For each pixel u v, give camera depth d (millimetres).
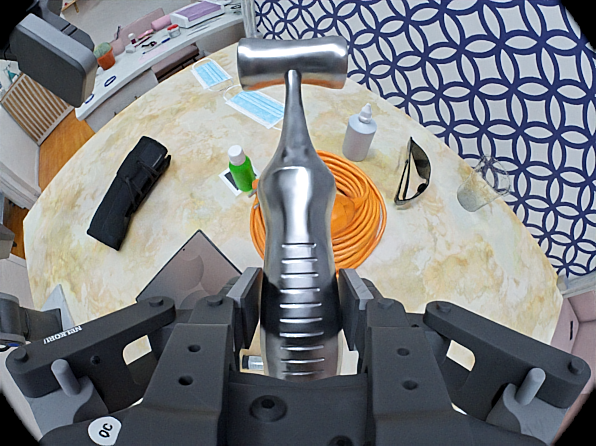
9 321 126
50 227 342
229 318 57
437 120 395
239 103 455
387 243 335
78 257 319
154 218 351
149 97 489
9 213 1274
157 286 302
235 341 66
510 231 340
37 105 1303
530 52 147
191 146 410
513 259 317
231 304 66
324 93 467
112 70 721
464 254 325
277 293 87
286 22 474
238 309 73
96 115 679
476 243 332
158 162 353
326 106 449
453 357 261
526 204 317
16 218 1246
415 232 342
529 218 324
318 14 396
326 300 86
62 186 387
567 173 199
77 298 287
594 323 365
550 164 227
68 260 315
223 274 310
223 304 65
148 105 474
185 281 306
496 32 174
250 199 364
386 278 315
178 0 1267
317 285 86
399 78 394
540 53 132
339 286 105
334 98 461
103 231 298
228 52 560
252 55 109
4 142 848
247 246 334
